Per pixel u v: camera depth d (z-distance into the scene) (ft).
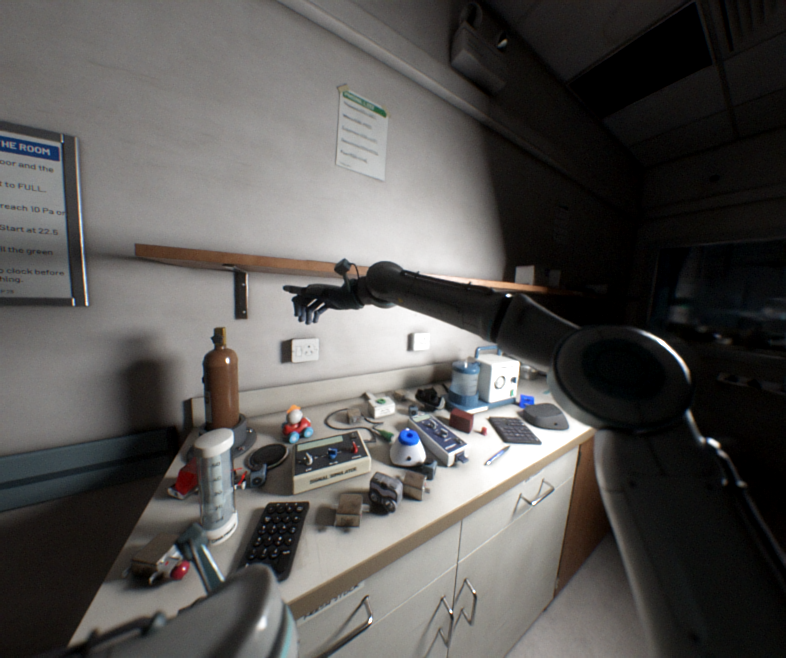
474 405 2.920
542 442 2.375
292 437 2.151
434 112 3.337
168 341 2.179
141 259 2.017
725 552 0.417
